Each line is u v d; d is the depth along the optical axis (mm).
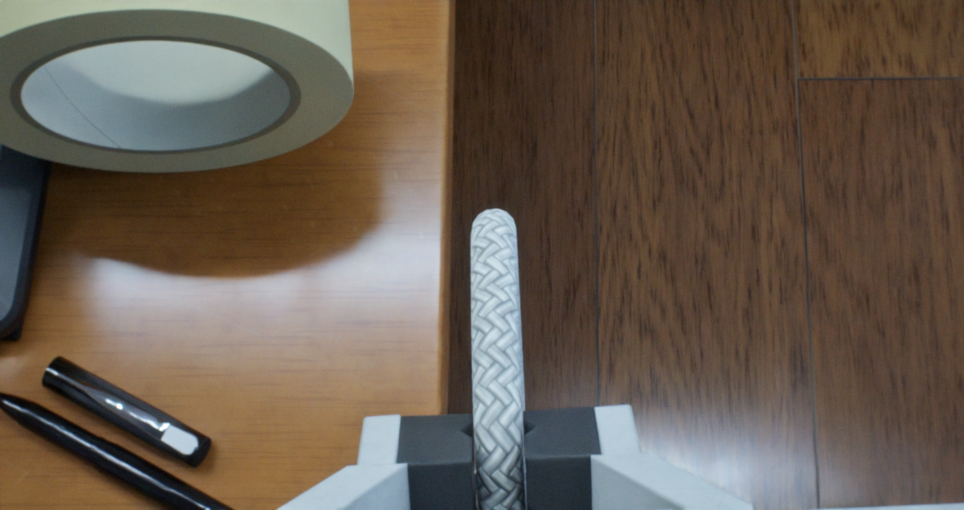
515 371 212
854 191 1287
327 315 503
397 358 497
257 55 442
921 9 1332
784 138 1303
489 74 1333
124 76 505
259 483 488
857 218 1280
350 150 519
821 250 1273
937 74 1314
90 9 412
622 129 1312
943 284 1260
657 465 196
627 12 1344
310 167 518
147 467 481
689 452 1230
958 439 1223
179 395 497
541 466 201
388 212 512
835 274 1267
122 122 500
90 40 426
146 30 423
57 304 508
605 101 1320
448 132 527
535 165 1306
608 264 1278
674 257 1277
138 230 514
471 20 1348
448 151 527
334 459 489
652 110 1316
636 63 1329
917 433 1226
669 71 1326
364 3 535
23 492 490
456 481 202
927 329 1250
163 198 517
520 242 1287
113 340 503
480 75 1333
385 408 493
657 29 1338
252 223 513
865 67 1319
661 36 1336
